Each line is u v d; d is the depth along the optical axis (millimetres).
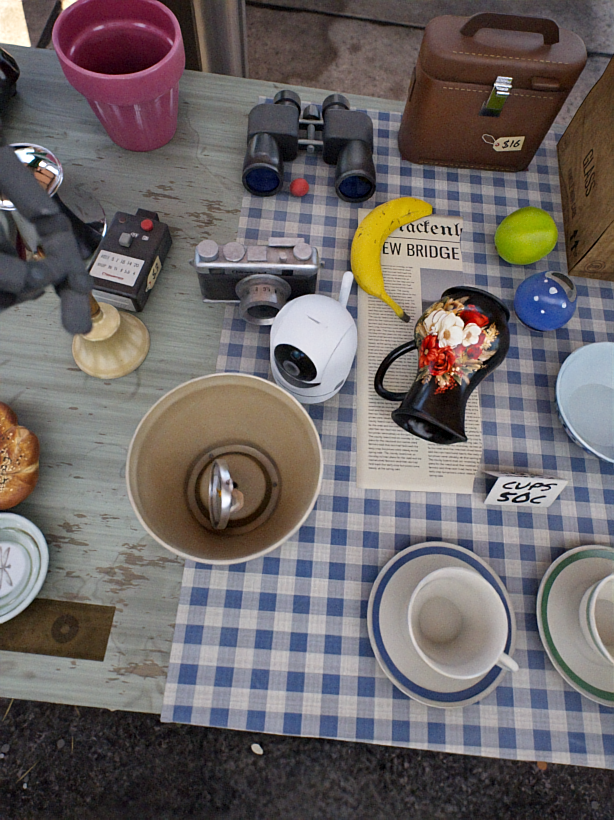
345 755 1108
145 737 1092
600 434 590
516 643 506
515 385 610
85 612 487
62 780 1055
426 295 646
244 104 743
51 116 708
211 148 708
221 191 682
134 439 444
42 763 1062
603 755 476
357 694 479
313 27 1959
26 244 592
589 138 669
